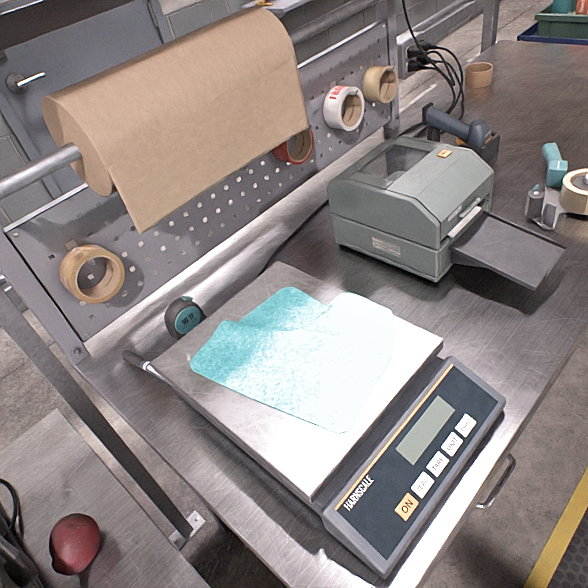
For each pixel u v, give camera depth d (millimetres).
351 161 1351
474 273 949
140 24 2498
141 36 2525
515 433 700
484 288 915
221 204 1078
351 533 591
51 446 948
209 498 709
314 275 1028
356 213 974
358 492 617
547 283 897
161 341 964
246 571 1470
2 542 661
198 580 724
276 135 850
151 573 743
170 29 2616
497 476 1544
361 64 1242
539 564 1348
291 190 1227
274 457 637
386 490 622
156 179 712
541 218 1024
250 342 783
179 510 1647
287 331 772
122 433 1918
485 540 1417
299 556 630
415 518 609
